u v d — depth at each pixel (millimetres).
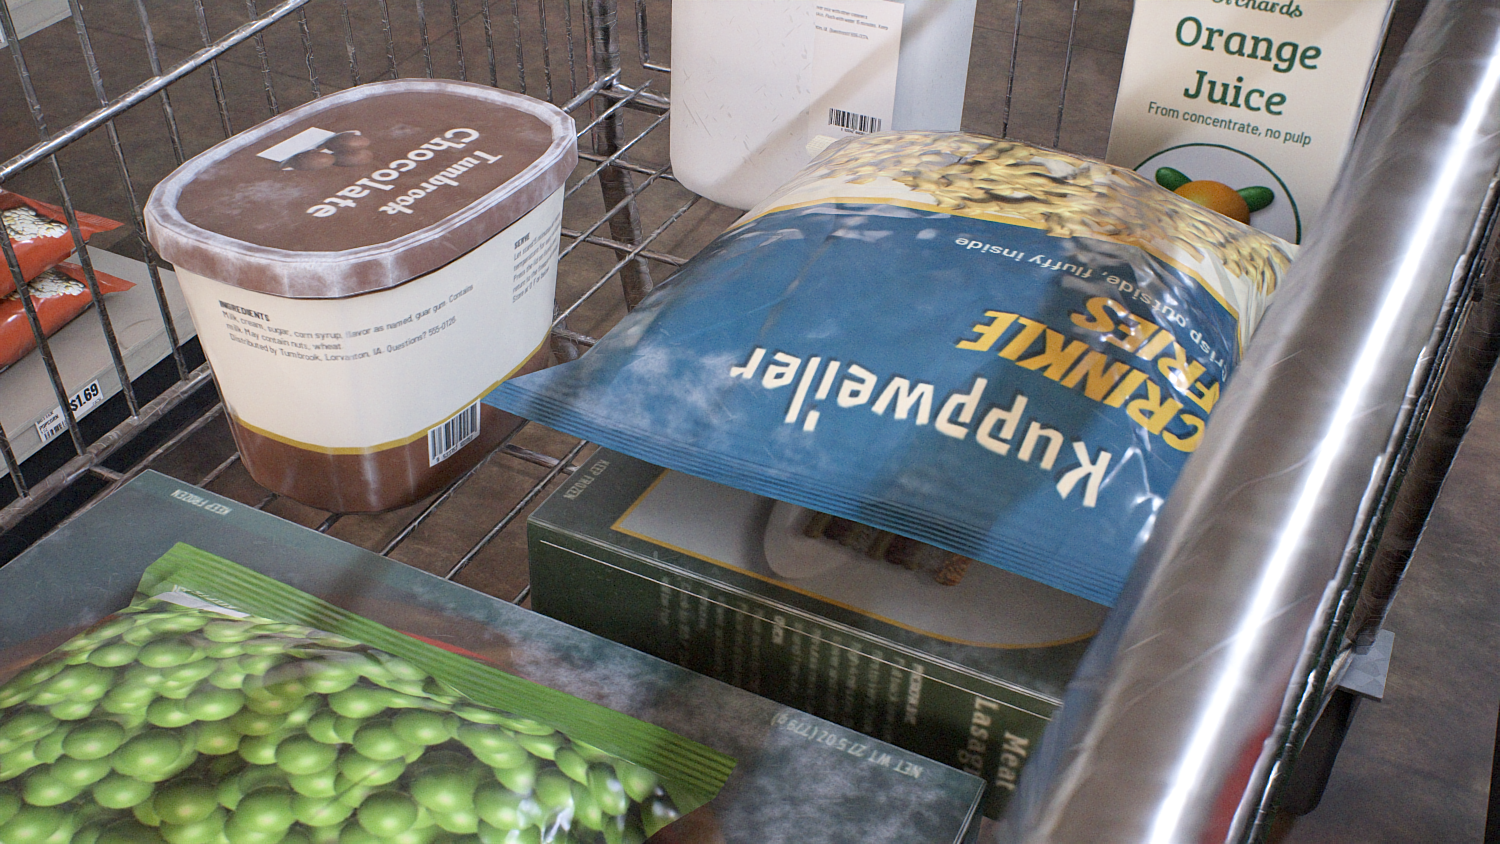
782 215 506
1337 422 73
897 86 710
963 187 513
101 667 359
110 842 311
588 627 472
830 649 429
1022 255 471
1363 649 1030
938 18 701
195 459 1455
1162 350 443
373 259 473
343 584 457
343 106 582
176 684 353
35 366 1340
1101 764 58
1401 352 77
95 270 1423
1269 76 591
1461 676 1236
